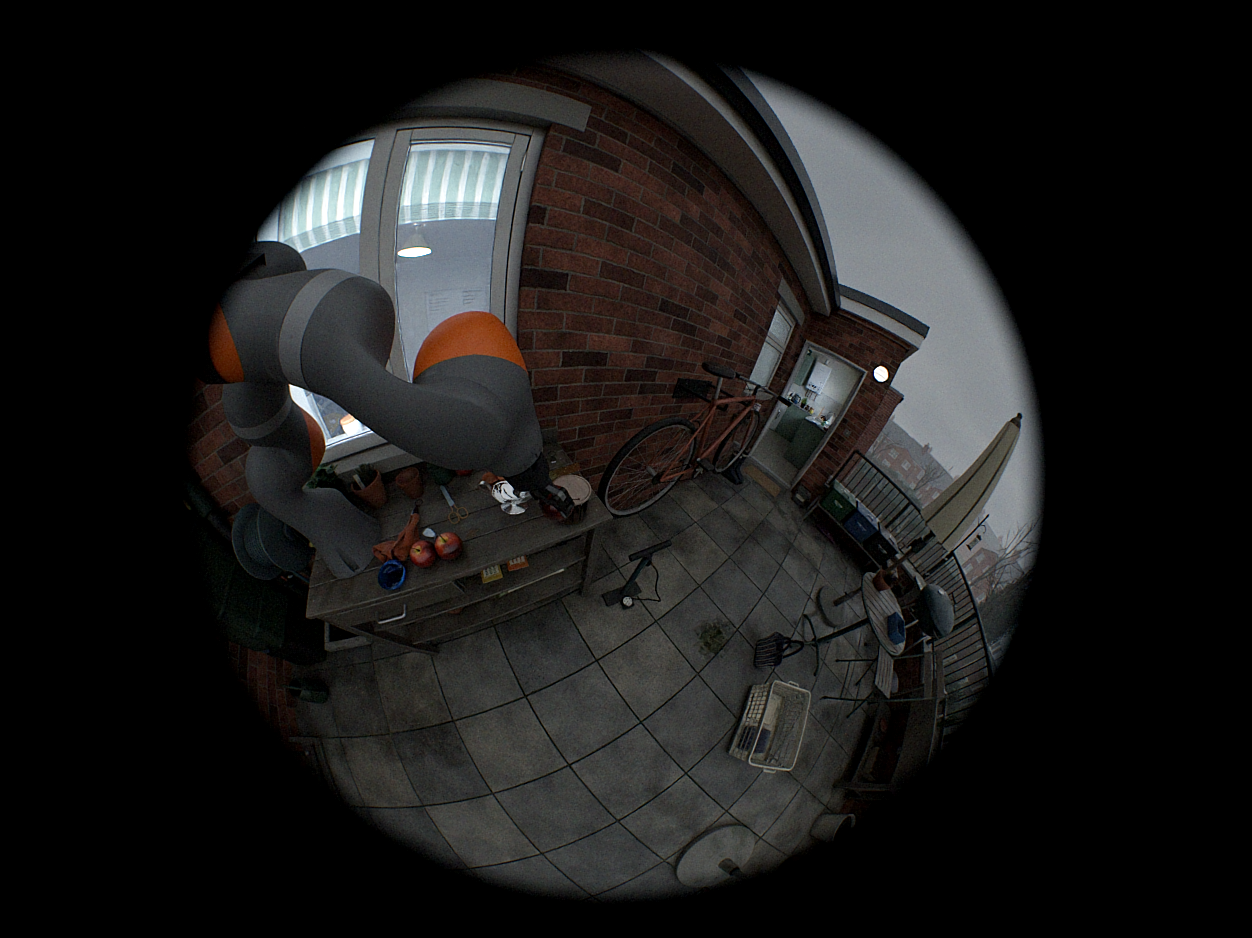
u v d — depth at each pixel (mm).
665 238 568
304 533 198
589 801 314
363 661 488
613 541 1612
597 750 562
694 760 508
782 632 1126
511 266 468
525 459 263
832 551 1826
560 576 1065
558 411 920
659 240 568
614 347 851
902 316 669
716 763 474
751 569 1567
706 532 1823
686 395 1327
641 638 1092
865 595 657
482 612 821
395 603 365
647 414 1261
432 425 131
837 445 1918
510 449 233
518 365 186
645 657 1003
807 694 601
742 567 1575
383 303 97
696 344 1083
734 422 1334
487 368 154
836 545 1913
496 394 163
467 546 520
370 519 430
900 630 401
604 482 919
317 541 232
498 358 162
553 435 954
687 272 729
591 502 741
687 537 1751
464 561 486
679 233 565
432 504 588
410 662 640
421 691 549
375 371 93
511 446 231
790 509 2308
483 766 359
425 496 603
